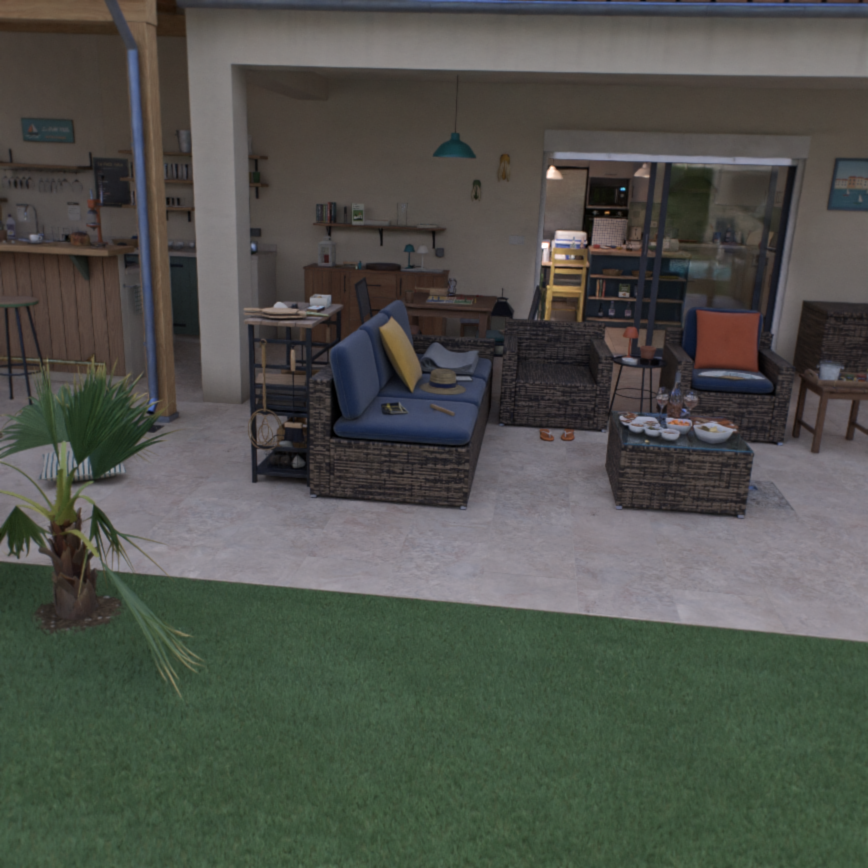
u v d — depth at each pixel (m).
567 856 2.249
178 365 7.643
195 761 2.566
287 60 5.721
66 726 2.696
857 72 5.324
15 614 3.352
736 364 6.105
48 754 2.577
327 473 4.581
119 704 2.811
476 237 8.525
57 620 3.309
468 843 2.276
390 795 2.445
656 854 2.268
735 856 2.284
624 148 8.079
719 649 3.281
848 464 5.556
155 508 4.417
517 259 8.534
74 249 6.323
